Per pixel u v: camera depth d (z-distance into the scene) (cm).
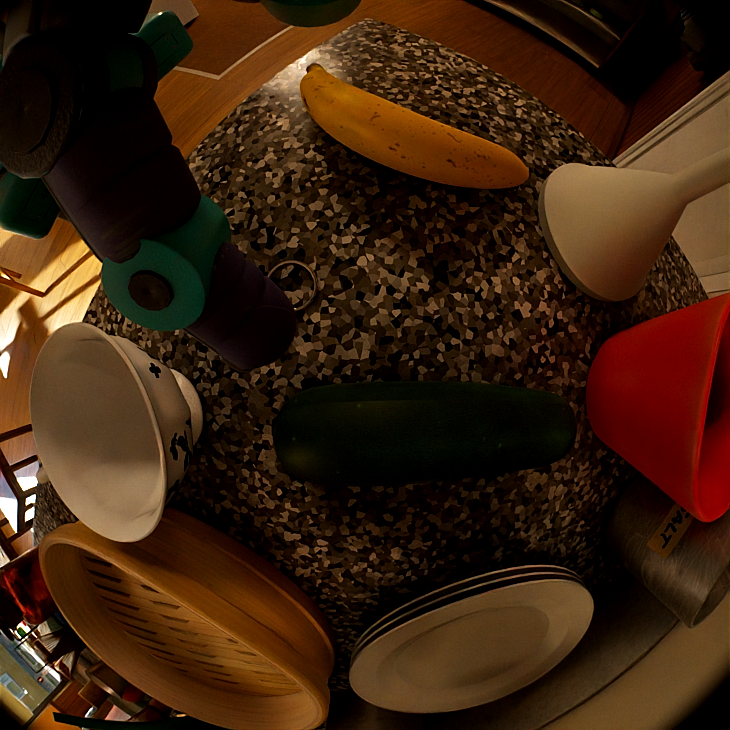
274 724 11.8
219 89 103.8
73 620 12.1
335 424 11.1
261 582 14.6
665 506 10.3
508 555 15.4
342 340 15.5
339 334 15.5
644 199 8.4
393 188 15.0
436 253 15.0
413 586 15.9
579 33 74.8
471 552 15.6
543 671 12.5
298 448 11.4
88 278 111.8
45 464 9.6
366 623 16.2
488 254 14.8
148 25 11.8
